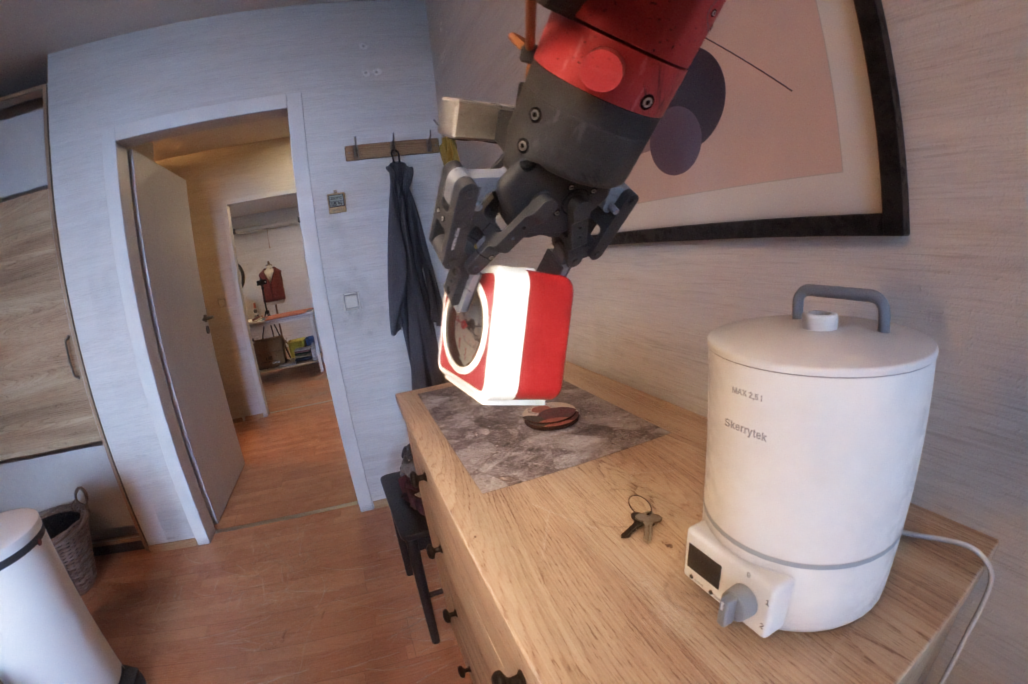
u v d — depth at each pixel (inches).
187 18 56.99
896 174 13.07
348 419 80.17
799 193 18.02
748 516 10.96
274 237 283.08
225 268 138.82
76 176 56.05
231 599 58.71
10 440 58.77
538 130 8.12
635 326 34.49
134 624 50.86
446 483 23.76
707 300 26.43
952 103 10.59
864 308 16.49
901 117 12.62
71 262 58.33
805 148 17.02
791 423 9.51
